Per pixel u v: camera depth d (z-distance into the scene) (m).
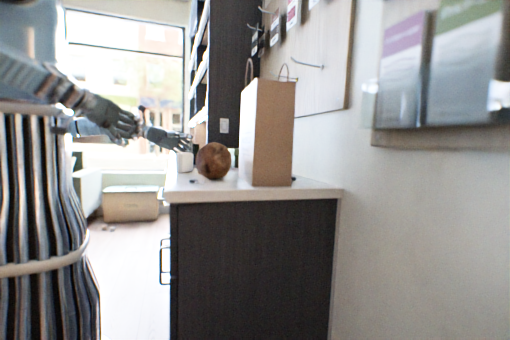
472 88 0.406
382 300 0.629
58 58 0.725
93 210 2.944
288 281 0.759
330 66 0.808
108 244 2.474
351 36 0.729
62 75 0.569
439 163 0.496
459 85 0.425
